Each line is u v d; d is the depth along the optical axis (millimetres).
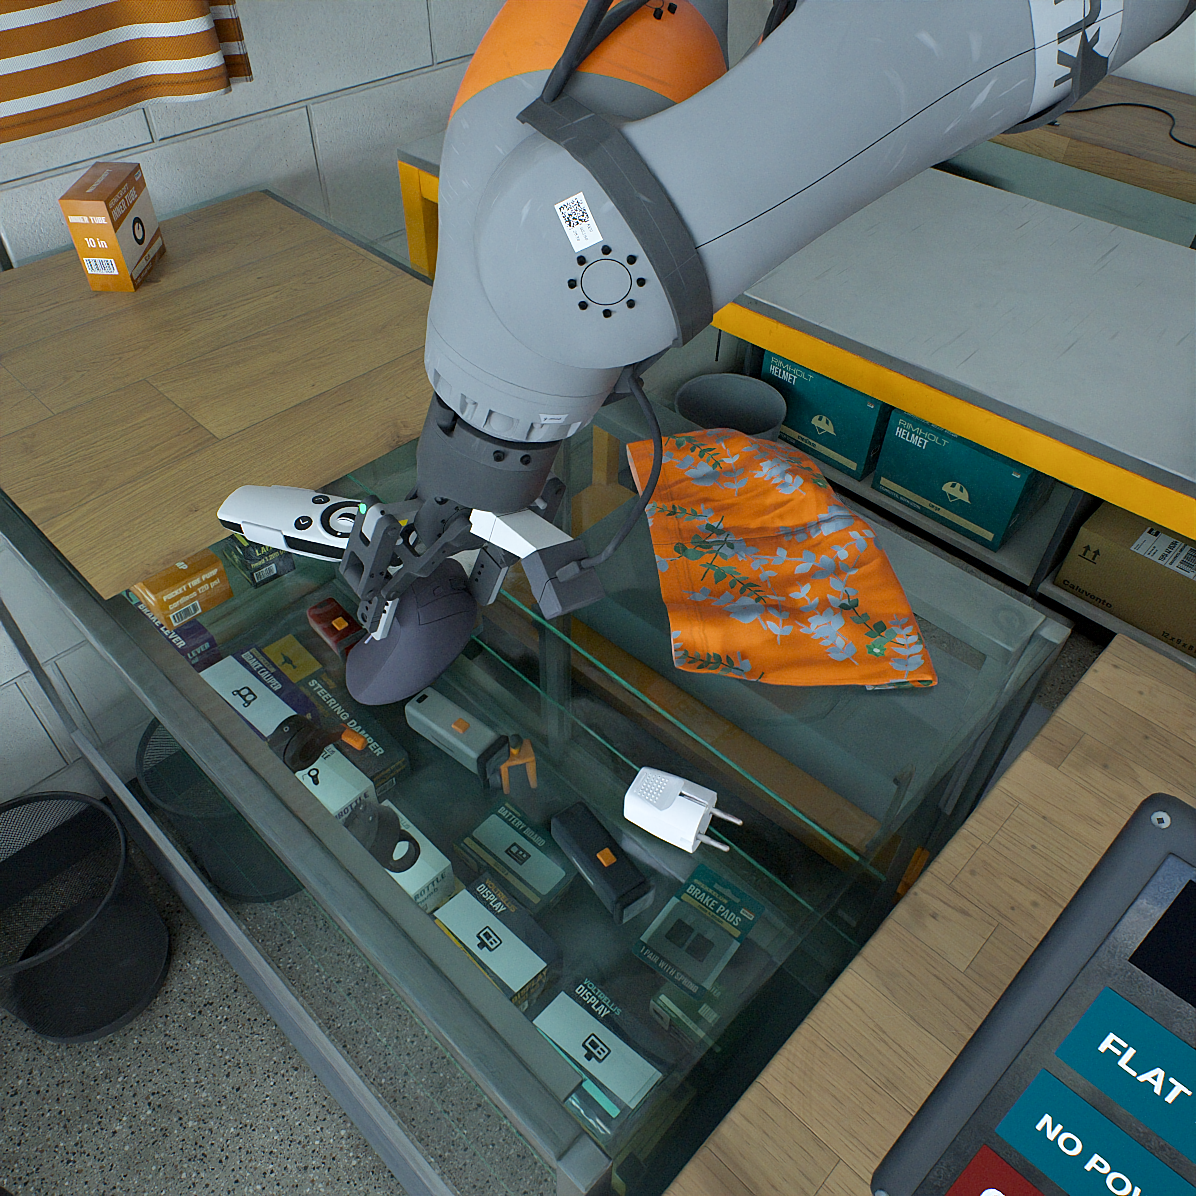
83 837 1563
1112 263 1037
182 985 1444
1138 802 620
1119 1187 313
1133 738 656
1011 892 574
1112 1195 314
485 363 459
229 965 1467
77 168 1058
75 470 789
